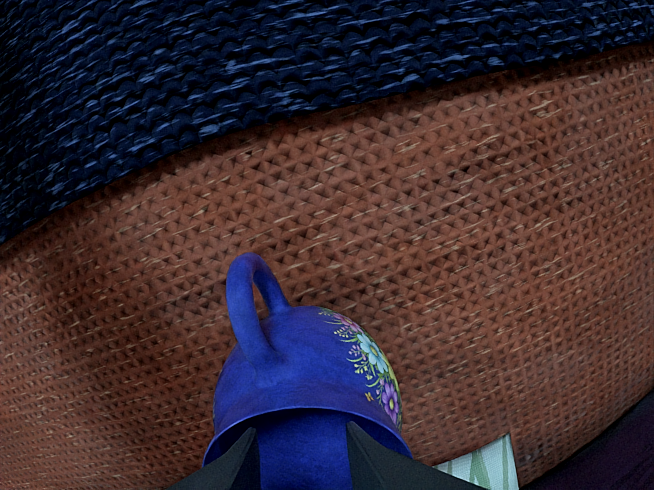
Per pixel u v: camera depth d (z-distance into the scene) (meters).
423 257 0.272
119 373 0.288
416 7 0.213
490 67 0.226
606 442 0.311
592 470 0.292
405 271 0.274
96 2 0.201
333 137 0.246
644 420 0.299
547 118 0.249
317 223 0.261
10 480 0.340
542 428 0.330
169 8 0.207
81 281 0.264
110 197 0.247
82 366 0.288
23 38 0.201
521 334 0.296
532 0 0.213
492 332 0.293
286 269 0.269
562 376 0.313
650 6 0.212
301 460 0.249
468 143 0.251
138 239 0.257
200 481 0.095
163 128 0.226
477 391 0.309
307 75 0.223
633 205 0.273
